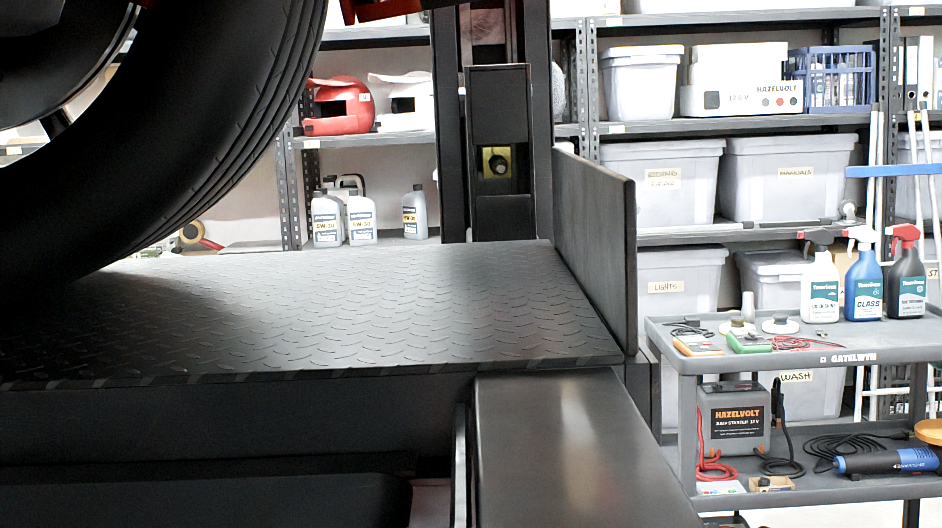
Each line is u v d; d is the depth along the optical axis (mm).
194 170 707
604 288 636
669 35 4043
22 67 791
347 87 3632
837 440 2501
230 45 667
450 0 858
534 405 479
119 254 746
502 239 1034
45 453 550
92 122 701
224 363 564
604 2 3465
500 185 1281
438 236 3837
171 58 668
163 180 691
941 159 3589
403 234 3950
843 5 3512
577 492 369
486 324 633
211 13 658
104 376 546
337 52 4049
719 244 3810
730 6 3506
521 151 1144
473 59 1282
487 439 433
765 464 2382
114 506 517
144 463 544
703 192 3704
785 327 2351
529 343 577
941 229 3592
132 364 571
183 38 664
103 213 685
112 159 677
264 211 4171
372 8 865
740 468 2379
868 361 2111
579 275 778
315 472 520
